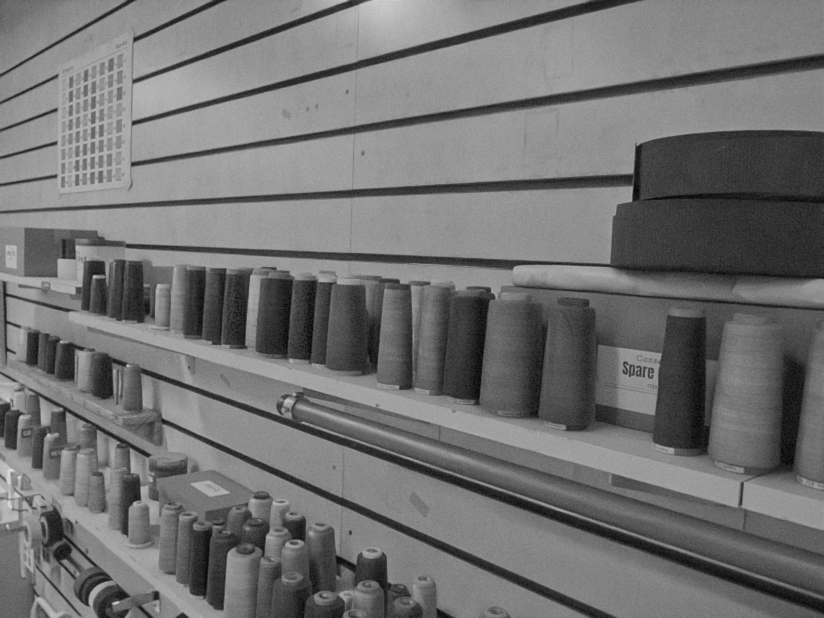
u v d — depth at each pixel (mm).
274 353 972
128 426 1839
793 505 480
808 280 541
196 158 1574
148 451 1792
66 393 1943
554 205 897
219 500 1350
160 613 1767
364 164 1161
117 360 1963
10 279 1943
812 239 535
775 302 556
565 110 882
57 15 2225
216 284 1084
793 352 550
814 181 529
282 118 1328
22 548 2393
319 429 1267
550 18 912
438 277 1046
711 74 764
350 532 1207
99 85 1972
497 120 960
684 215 558
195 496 1366
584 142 863
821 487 490
